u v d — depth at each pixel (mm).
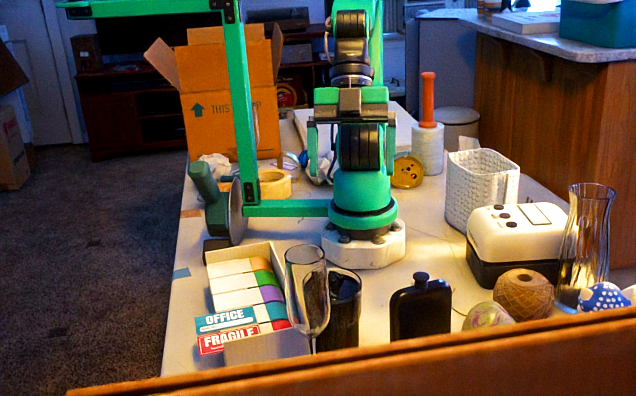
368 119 896
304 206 1204
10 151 3653
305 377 229
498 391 246
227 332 869
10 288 2609
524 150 2817
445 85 3606
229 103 1674
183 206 1467
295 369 235
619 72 2140
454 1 4508
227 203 1165
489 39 3050
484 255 1026
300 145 1854
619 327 246
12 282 2657
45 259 2842
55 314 2397
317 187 1529
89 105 3989
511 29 2631
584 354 246
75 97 4450
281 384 227
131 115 4051
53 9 4188
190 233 1324
